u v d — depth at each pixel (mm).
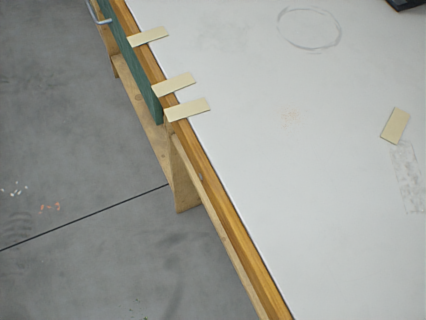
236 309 1137
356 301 319
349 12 499
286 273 329
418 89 437
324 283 326
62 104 1491
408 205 364
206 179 376
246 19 486
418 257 339
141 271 1183
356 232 349
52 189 1311
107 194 1308
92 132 1432
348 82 438
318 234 347
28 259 1191
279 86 433
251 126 404
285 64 450
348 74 445
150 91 717
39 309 1119
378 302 319
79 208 1280
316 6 502
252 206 358
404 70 451
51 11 1753
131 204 1292
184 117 406
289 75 441
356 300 319
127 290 1155
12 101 1491
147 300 1142
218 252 1220
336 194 368
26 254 1198
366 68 450
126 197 1305
